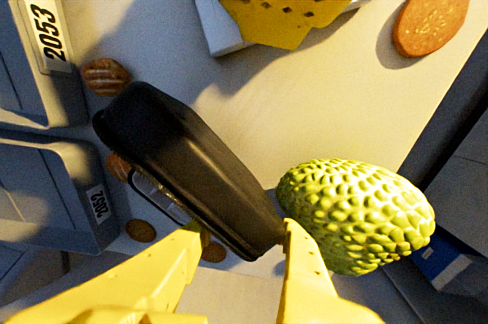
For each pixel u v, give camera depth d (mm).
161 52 148
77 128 187
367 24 128
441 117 935
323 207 102
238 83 154
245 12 64
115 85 146
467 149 852
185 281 59
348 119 159
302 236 71
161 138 52
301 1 51
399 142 164
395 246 95
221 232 66
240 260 261
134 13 138
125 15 139
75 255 856
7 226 246
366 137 165
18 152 201
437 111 924
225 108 164
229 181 60
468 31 125
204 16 125
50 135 194
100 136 50
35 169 210
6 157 206
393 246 95
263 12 62
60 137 186
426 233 95
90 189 189
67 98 153
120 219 244
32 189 225
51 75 138
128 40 146
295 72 146
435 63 135
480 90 866
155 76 157
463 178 849
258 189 100
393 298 1092
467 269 1018
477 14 121
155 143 52
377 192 98
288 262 54
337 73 144
